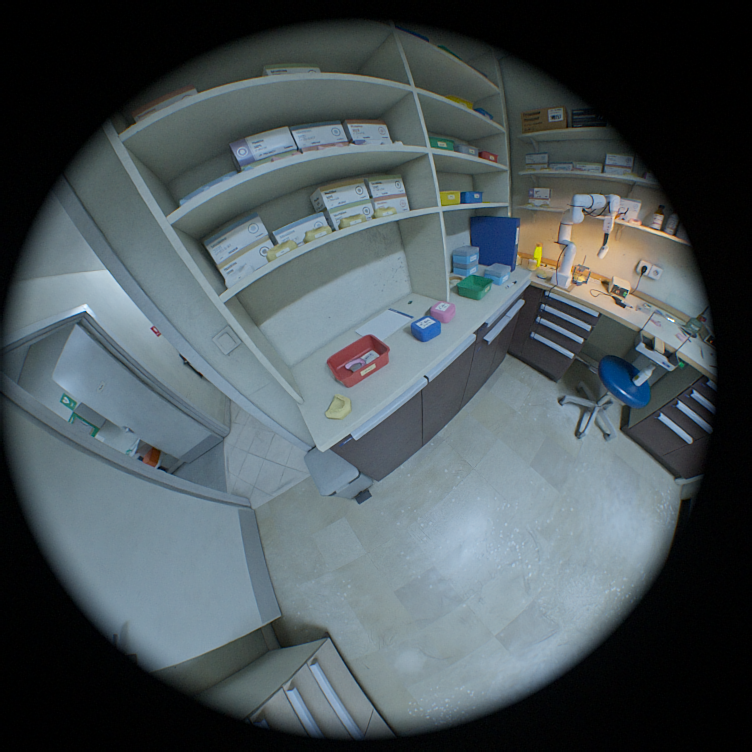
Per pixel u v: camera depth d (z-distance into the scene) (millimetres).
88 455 274
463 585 513
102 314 624
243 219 290
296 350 693
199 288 381
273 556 885
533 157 368
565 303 649
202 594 353
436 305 616
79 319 423
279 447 1560
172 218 151
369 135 255
